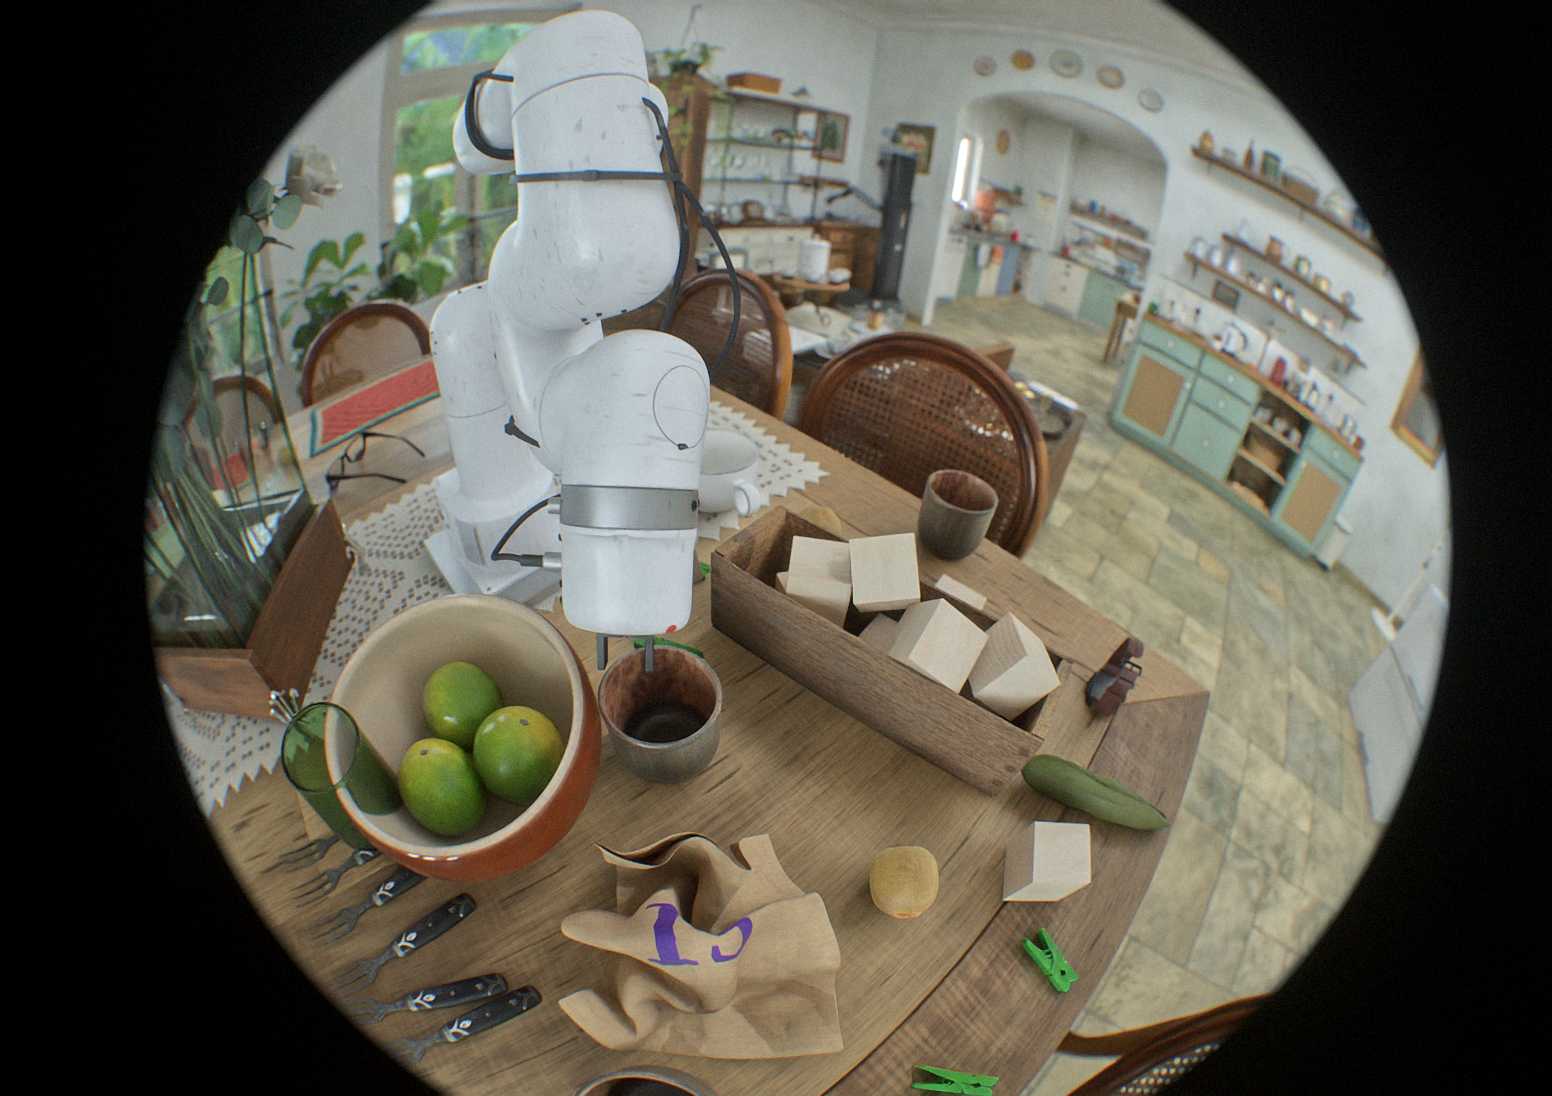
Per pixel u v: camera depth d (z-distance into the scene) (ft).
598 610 0.863
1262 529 8.211
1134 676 1.329
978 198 17.304
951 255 15.760
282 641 0.938
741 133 9.872
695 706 1.310
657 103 0.898
